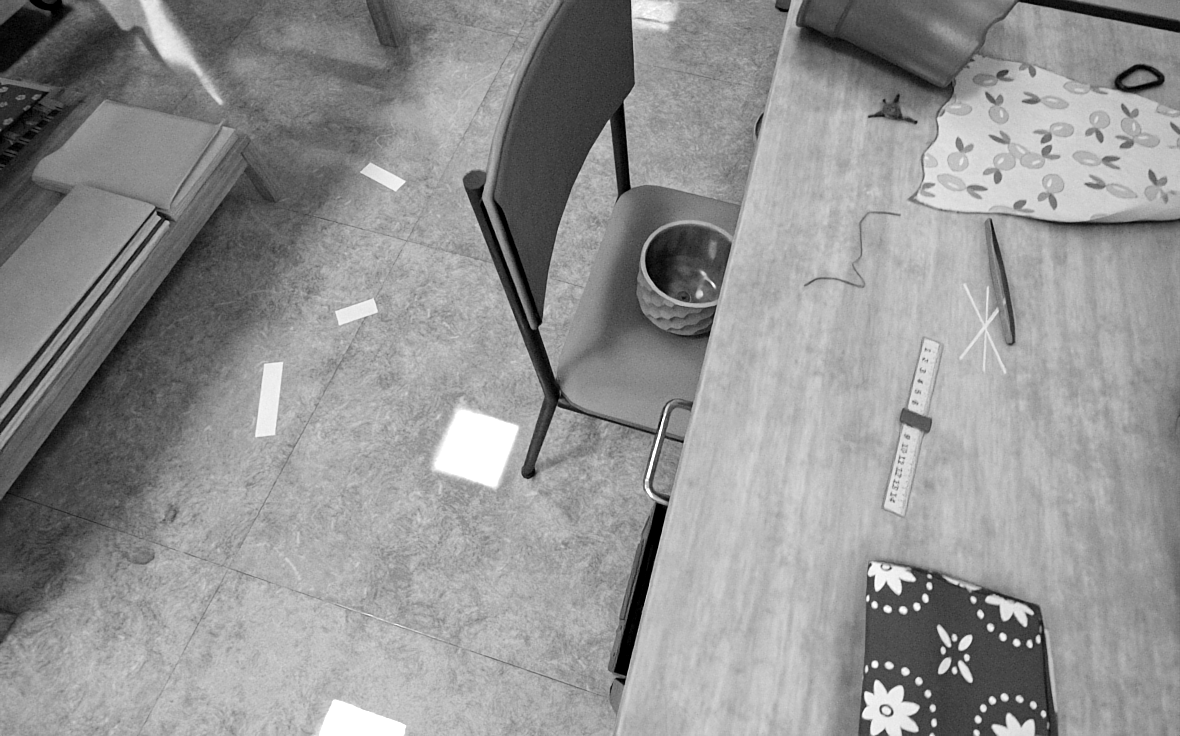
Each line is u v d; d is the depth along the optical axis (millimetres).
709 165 1591
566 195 716
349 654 1070
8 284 1094
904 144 570
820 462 431
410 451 1235
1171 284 504
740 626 383
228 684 1047
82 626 1084
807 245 516
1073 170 558
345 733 1018
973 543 408
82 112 1381
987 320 486
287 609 1101
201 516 1172
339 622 1093
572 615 1104
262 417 1262
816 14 577
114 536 1153
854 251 514
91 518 1167
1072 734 360
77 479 1200
